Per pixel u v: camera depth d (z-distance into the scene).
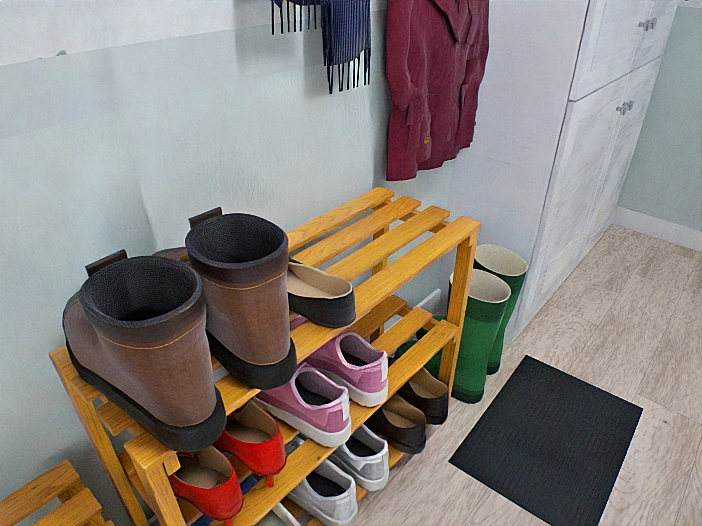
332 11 0.788
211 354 0.664
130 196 0.707
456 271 1.052
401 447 1.127
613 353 1.537
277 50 0.807
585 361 1.508
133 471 0.805
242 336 0.565
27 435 0.715
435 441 1.268
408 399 1.224
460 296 1.074
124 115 0.655
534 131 1.224
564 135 1.178
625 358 1.517
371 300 0.765
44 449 0.746
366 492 1.054
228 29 0.725
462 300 1.075
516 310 1.497
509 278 1.244
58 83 0.576
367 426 1.179
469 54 1.150
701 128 1.876
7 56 0.525
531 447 1.240
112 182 0.678
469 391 1.346
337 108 0.973
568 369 1.480
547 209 1.291
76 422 0.775
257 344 0.567
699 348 1.549
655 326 1.645
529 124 1.225
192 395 0.491
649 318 1.682
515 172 1.307
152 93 0.672
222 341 0.616
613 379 1.442
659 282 1.866
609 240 2.140
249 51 0.767
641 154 2.070
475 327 1.204
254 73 0.790
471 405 1.368
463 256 1.022
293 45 0.828
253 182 0.878
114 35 0.605
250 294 0.526
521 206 1.338
